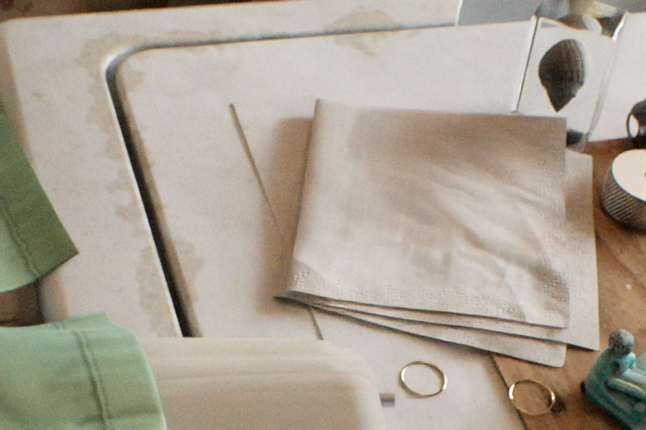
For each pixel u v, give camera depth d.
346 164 0.549
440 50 0.629
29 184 0.528
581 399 0.491
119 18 0.610
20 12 1.656
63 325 0.478
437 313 0.507
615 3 0.701
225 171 0.550
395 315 0.504
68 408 0.418
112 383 0.424
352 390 0.435
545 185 0.561
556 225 0.547
